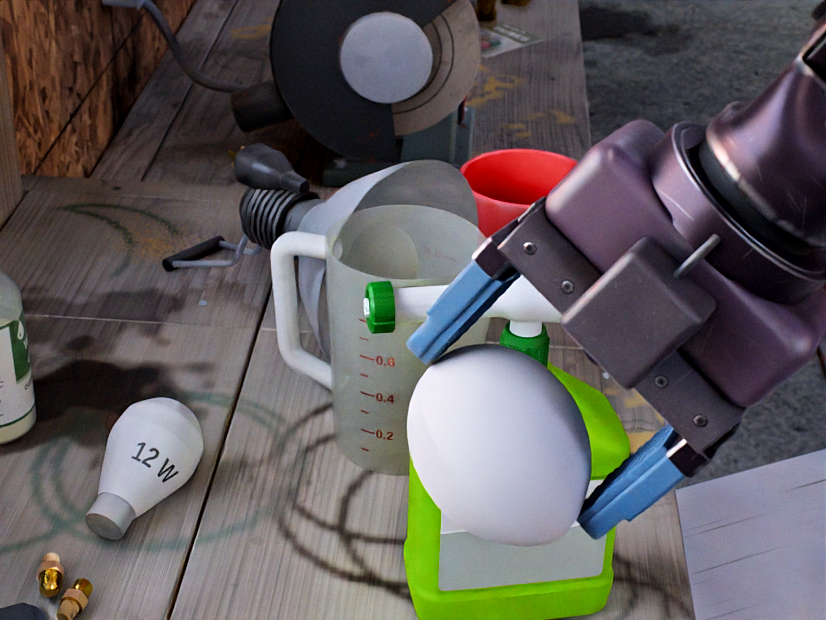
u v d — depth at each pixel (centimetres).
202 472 94.8
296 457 96.5
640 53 434.1
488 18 223.4
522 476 48.2
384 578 86.3
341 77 150.8
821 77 42.5
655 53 434.3
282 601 84.3
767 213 43.2
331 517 91.1
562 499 48.8
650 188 44.8
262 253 121.3
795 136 42.3
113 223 125.3
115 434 90.3
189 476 91.8
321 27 148.2
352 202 96.3
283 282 95.9
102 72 177.0
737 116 44.0
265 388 103.6
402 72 149.3
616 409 102.4
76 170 167.9
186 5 223.4
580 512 50.3
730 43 442.8
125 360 106.4
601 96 404.0
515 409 48.7
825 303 47.2
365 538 89.4
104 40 177.1
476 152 181.3
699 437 46.3
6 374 94.3
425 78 149.6
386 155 155.0
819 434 264.4
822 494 104.9
